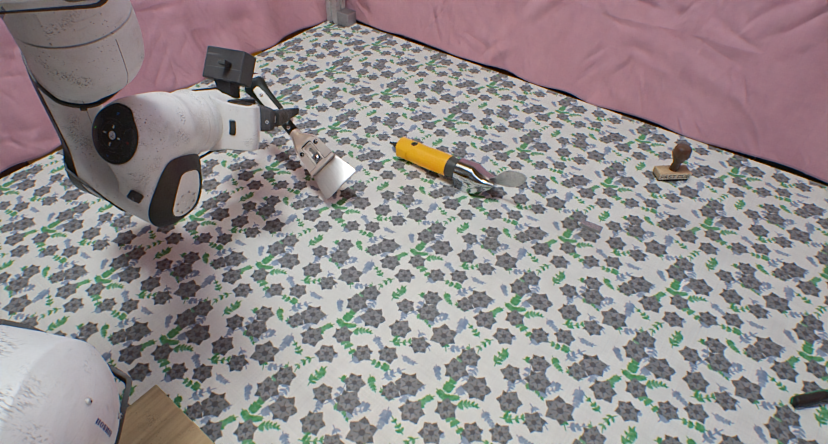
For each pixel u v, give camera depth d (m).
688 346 0.695
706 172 0.956
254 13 1.262
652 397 0.644
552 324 0.723
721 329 0.714
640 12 0.965
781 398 0.641
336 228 0.864
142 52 0.526
